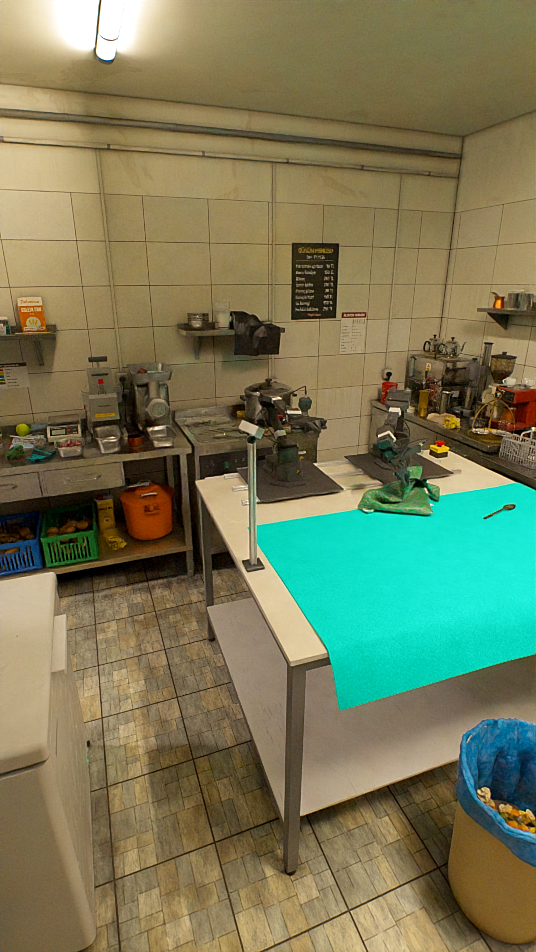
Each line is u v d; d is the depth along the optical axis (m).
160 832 1.651
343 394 3.754
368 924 1.403
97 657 2.441
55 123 2.548
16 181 2.578
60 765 1.195
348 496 2.069
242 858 1.574
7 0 1.690
